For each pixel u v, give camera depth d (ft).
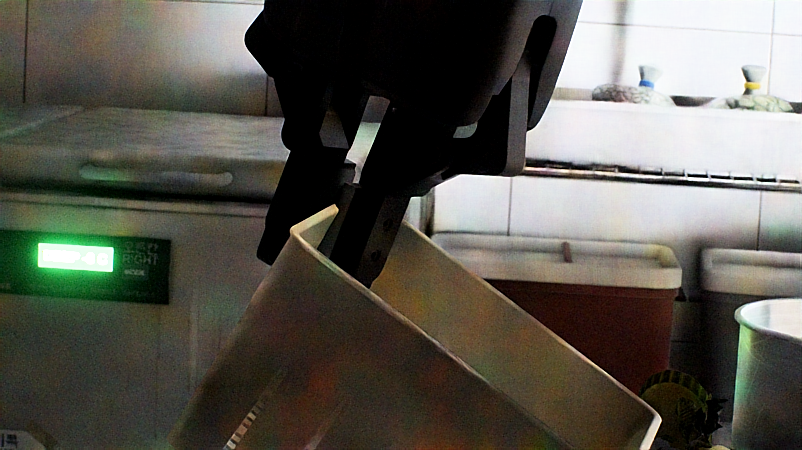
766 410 4.340
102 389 9.342
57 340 9.333
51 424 9.382
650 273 10.092
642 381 10.190
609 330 10.162
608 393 2.534
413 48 2.361
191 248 9.232
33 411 9.381
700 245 11.513
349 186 2.428
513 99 2.360
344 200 2.431
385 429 2.274
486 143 2.370
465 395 2.242
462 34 2.328
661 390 3.560
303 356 2.280
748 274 10.075
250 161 9.195
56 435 9.386
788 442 4.292
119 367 9.324
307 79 2.473
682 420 3.526
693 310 11.559
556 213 11.559
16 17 11.677
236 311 9.249
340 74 2.419
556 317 10.165
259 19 2.544
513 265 10.119
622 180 9.668
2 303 9.333
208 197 9.299
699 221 11.498
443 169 2.395
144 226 9.238
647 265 10.689
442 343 2.561
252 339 2.289
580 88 10.794
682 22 11.375
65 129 10.036
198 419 2.320
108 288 9.264
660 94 10.256
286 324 2.276
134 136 9.872
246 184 9.191
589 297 10.144
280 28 2.469
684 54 11.395
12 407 9.387
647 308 10.137
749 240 11.487
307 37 2.446
